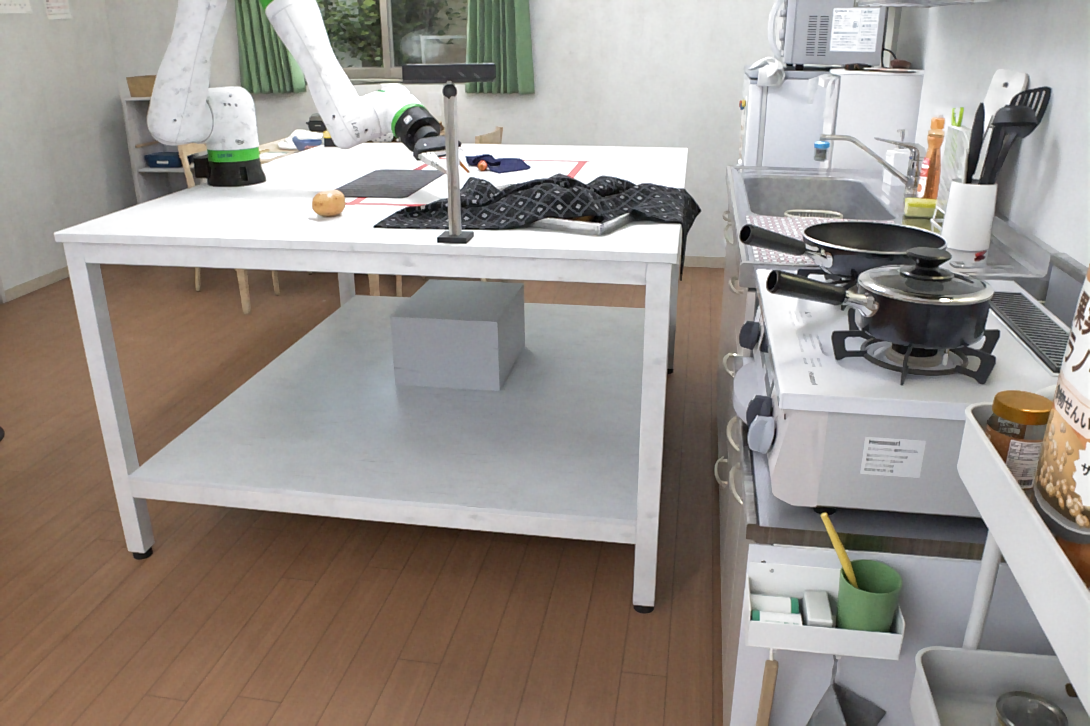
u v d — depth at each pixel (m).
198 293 4.202
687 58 4.243
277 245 1.710
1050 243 1.518
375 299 3.288
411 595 1.958
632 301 4.037
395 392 2.452
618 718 1.603
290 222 1.852
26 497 2.363
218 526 2.229
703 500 2.346
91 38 4.560
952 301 1.001
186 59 1.995
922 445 1.013
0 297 4.064
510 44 4.302
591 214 1.769
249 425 2.252
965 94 2.062
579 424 2.251
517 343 2.678
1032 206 1.610
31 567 2.051
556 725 1.588
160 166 4.694
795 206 2.536
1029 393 0.846
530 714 1.614
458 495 1.913
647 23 4.216
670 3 4.164
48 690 1.662
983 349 1.108
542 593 1.964
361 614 1.894
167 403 2.965
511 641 1.809
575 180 1.832
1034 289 1.485
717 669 1.725
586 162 2.636
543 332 2.925
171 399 2.997
